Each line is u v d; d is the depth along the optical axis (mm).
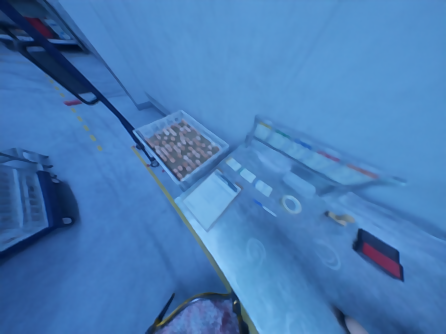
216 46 654
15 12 710
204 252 1143
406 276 474
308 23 401
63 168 1681
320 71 432
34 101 2503
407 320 424
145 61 1464
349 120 456
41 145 1900
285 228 526
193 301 737
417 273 481
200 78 897
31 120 2199
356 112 434
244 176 674
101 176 1613
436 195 461
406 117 389
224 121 1001
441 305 449
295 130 605
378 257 482
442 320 434
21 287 1089
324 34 391
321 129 526
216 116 1044
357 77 394
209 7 582
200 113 1231
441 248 480
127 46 1595
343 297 430
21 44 717
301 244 497
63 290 1057
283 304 410
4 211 1088
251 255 470
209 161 862
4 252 1037
